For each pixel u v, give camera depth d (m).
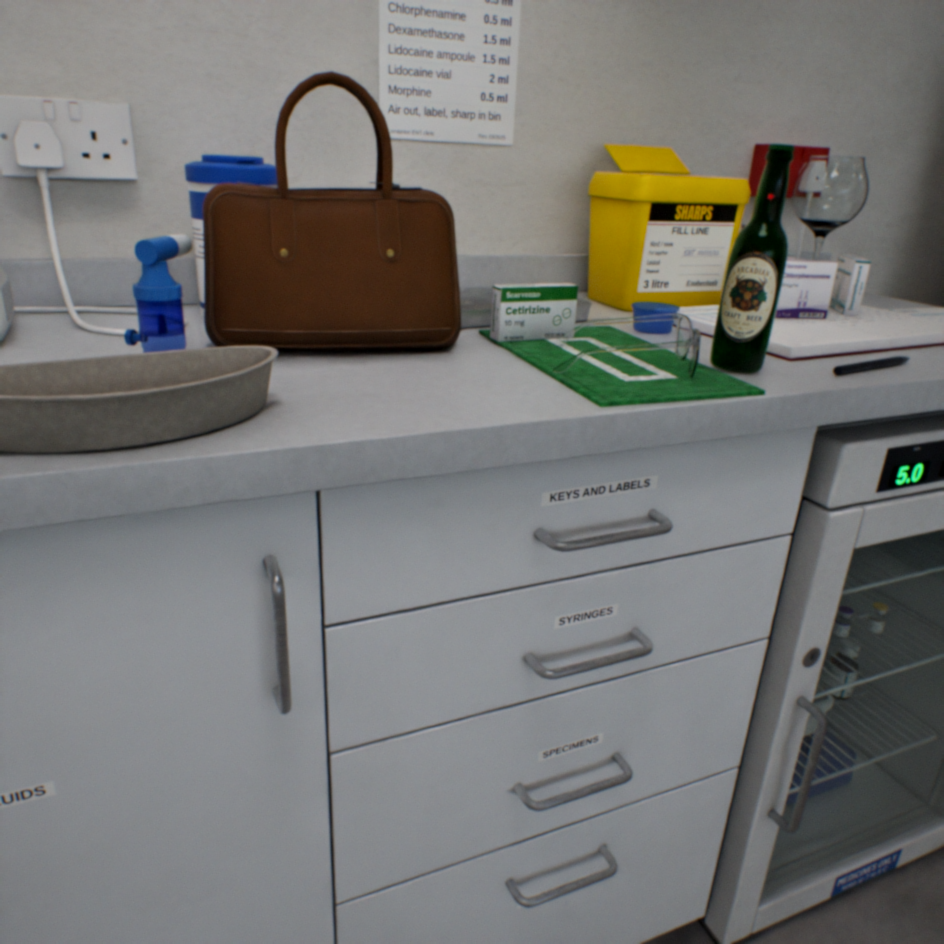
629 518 0.752
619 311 1.123
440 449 0.607
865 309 1.133
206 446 0.549
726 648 0.898
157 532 0.565
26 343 0.802
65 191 0.946
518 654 0.760
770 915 1.153
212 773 0.664
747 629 0.894
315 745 0.699
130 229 0.990
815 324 1.004
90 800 0.625
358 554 0.642
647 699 0.868
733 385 0.749
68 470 0.500
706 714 0.924
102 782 0.624
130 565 0.566
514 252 1.220
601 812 0.911
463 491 0.661
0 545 0.523
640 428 0.683
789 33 1.275
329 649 0.666
